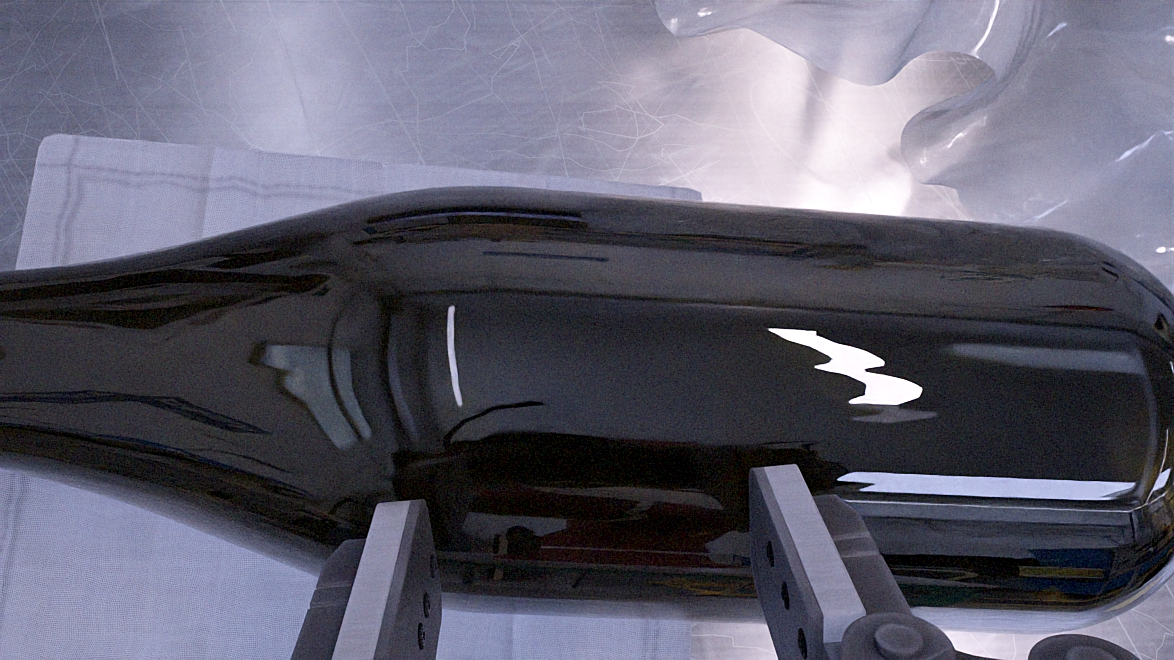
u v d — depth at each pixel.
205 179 0.239
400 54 0.252
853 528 0.135
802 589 0.118
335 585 0.134
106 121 0.241
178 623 0.216
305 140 0.244
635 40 0.259
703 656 0.226
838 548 0.131
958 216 0.256
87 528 0.219
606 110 0.254
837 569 0.121
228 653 0.216
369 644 0.115
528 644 0.222
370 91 0.249
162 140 0.241
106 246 0.233
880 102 0.262
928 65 0.265
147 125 0.241
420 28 0.254
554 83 0.254
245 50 0.248
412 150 0.246
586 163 0.250
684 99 0.256
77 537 0.218
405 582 0.128
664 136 0.254
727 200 0.251
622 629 0.225
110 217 0.235
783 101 0.259
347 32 0.252
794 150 0.256
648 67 0.257
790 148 0.256
